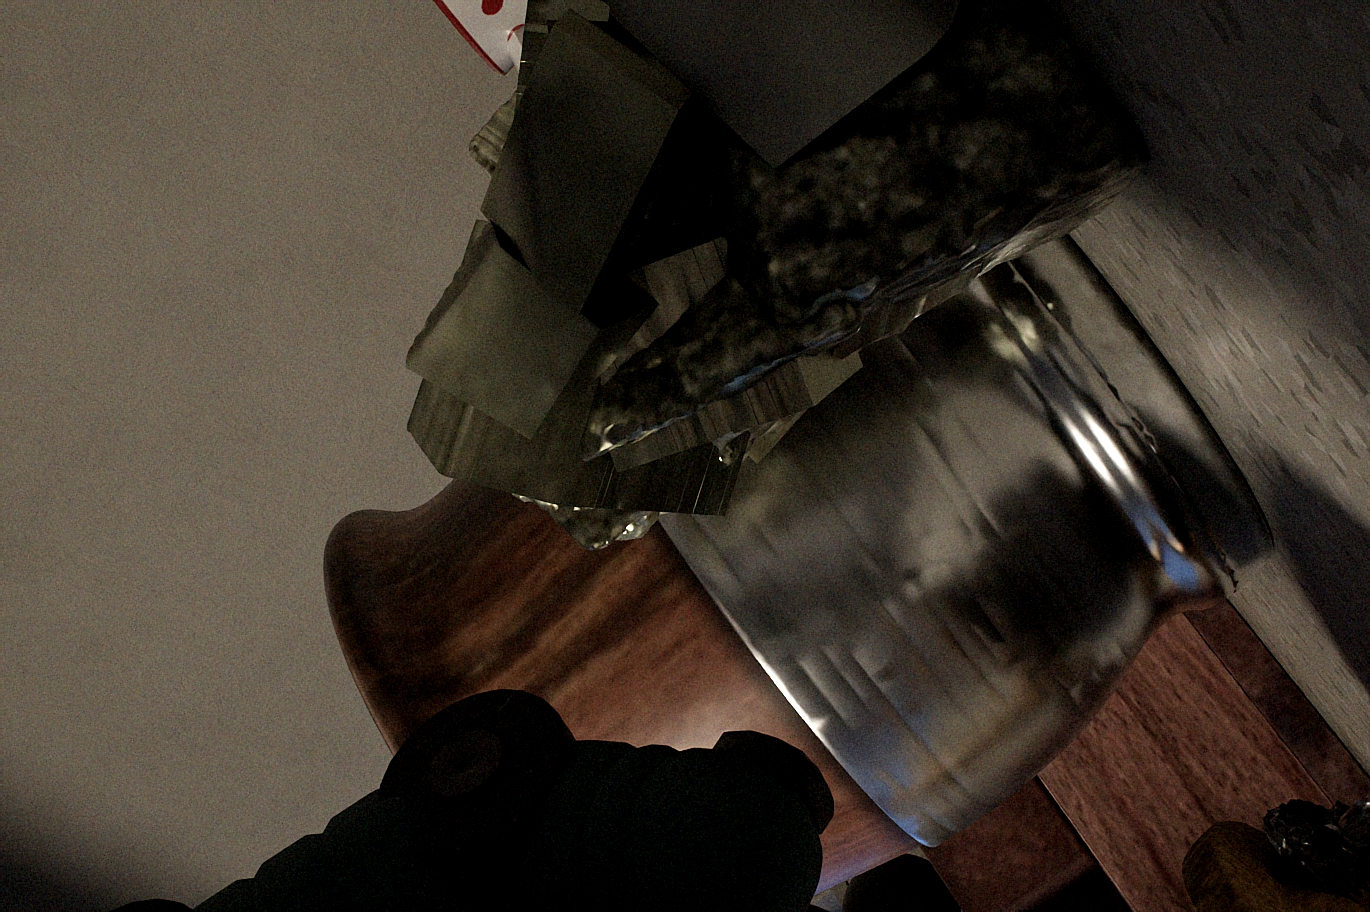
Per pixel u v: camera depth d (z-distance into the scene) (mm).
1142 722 326
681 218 159
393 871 106
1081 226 199
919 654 208
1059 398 208
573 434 160
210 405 602
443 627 222
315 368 609
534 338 154
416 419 173
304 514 649
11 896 718
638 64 144
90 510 611
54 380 573
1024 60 144
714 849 100
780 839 101
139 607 647
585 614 214
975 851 336
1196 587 223
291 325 594
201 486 623
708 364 153
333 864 108
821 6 143
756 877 100
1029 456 210
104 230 546
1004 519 208
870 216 145
